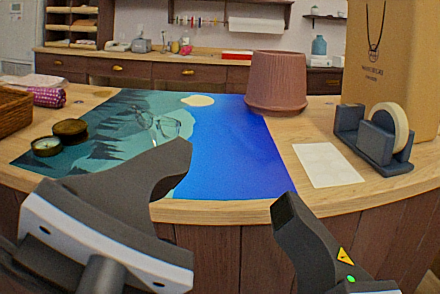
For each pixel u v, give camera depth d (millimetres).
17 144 301
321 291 70
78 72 1706
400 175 347
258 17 2352
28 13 1667
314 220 110
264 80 664
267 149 461
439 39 459
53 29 1762
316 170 384
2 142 287
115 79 2138
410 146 368
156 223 277
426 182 324
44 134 369
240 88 1910
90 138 404
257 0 2083
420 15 445
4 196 234
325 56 2110
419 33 446
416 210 346
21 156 272
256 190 322
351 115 528
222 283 297
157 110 630
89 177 55
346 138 489
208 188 317
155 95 768
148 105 662
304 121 633
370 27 627
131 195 61
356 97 678
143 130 490
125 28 2169
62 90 535
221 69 1881
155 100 718
